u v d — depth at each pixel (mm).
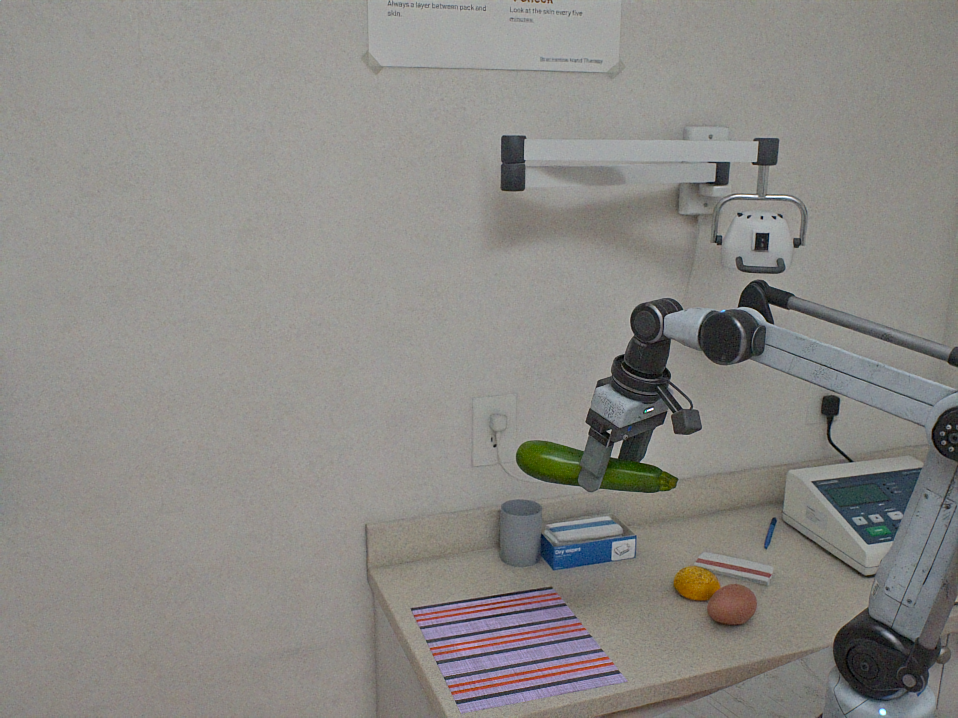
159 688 1515
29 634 1420
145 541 1448
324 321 1463
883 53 1709
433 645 1346
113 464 1402
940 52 1753
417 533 1588
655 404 1098
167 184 1333
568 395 1651
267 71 1343
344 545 1569
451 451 1597
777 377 1806
